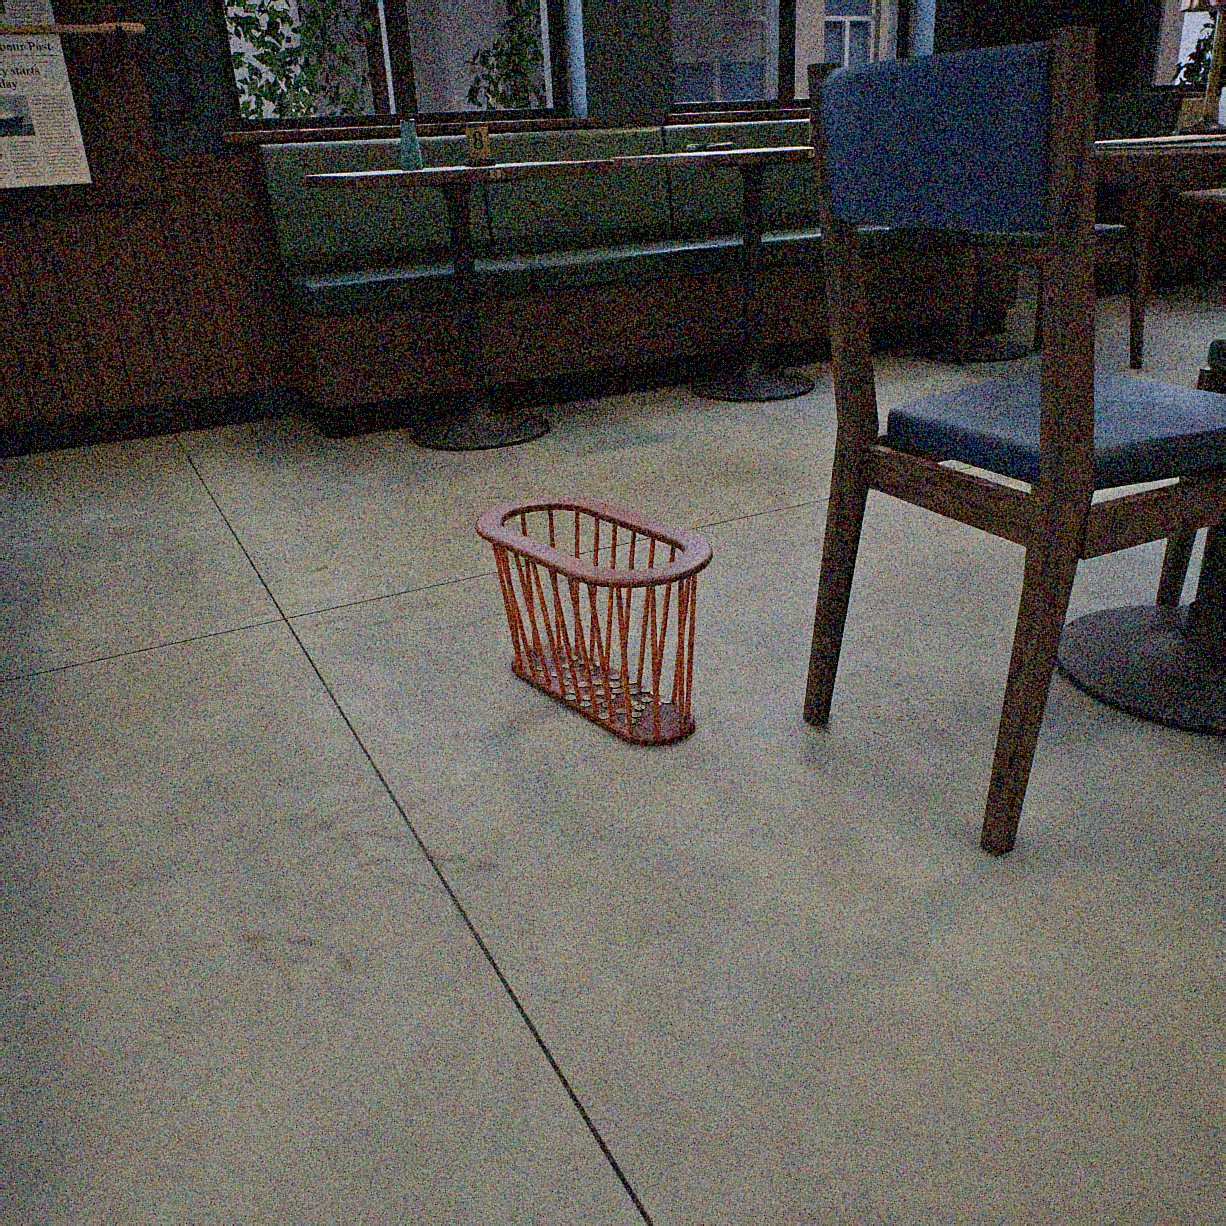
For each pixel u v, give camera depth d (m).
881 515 2.408
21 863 1.350
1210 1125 0.915
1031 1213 0.850
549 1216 0.868
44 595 2.207
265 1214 0.882
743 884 1.242
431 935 1.187
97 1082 1.019
